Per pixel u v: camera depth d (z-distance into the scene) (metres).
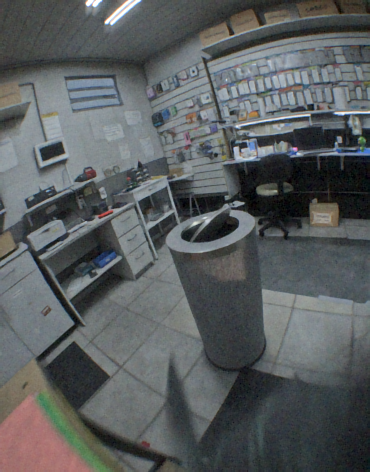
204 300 0.806
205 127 2.434
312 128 1.735
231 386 0.932
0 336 1.014
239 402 0.831
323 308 1.176
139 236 2.146
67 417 0.174
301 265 1.640
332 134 1.720
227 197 2.867
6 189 1.350
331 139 1.755
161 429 0.775
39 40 0.950
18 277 1.191
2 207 1.331
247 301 0.814
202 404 0.875
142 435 0.750
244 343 0.912
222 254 0.693
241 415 0.763
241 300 0.796
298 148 1.840
